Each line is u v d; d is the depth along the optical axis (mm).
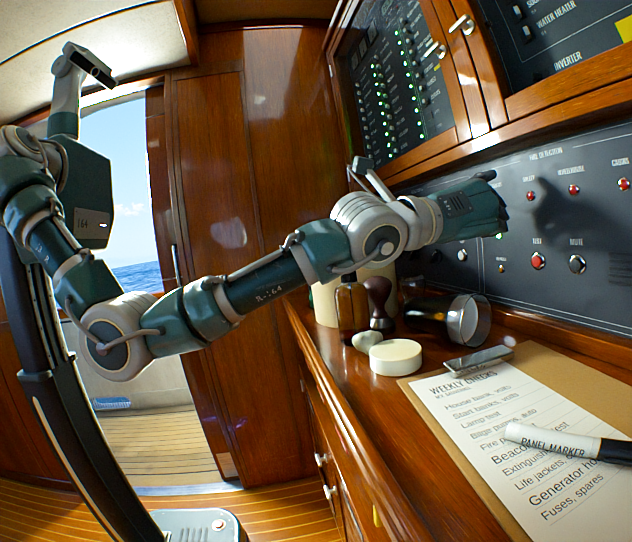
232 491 1038
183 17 614
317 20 948
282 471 1081
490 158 414
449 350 390
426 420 244
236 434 1026
